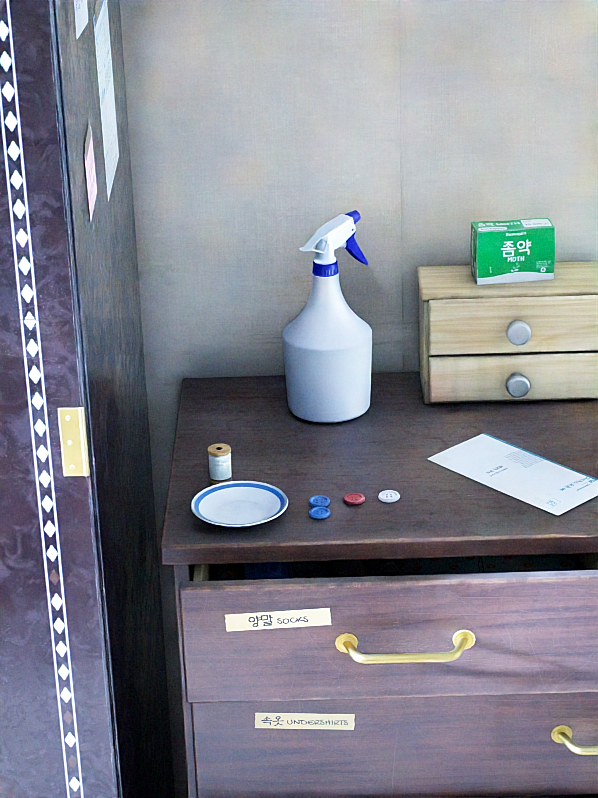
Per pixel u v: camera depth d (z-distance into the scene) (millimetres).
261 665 2130
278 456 2336
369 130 2433
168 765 2734
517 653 2124
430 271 2468
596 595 2095
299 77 2405
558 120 2428
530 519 2171
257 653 2123
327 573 2368
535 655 2126
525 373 2430
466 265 2484
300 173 2456
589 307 2394
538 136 2437
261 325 2542
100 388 2035
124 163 2359
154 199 2470
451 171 2456
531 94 2415
